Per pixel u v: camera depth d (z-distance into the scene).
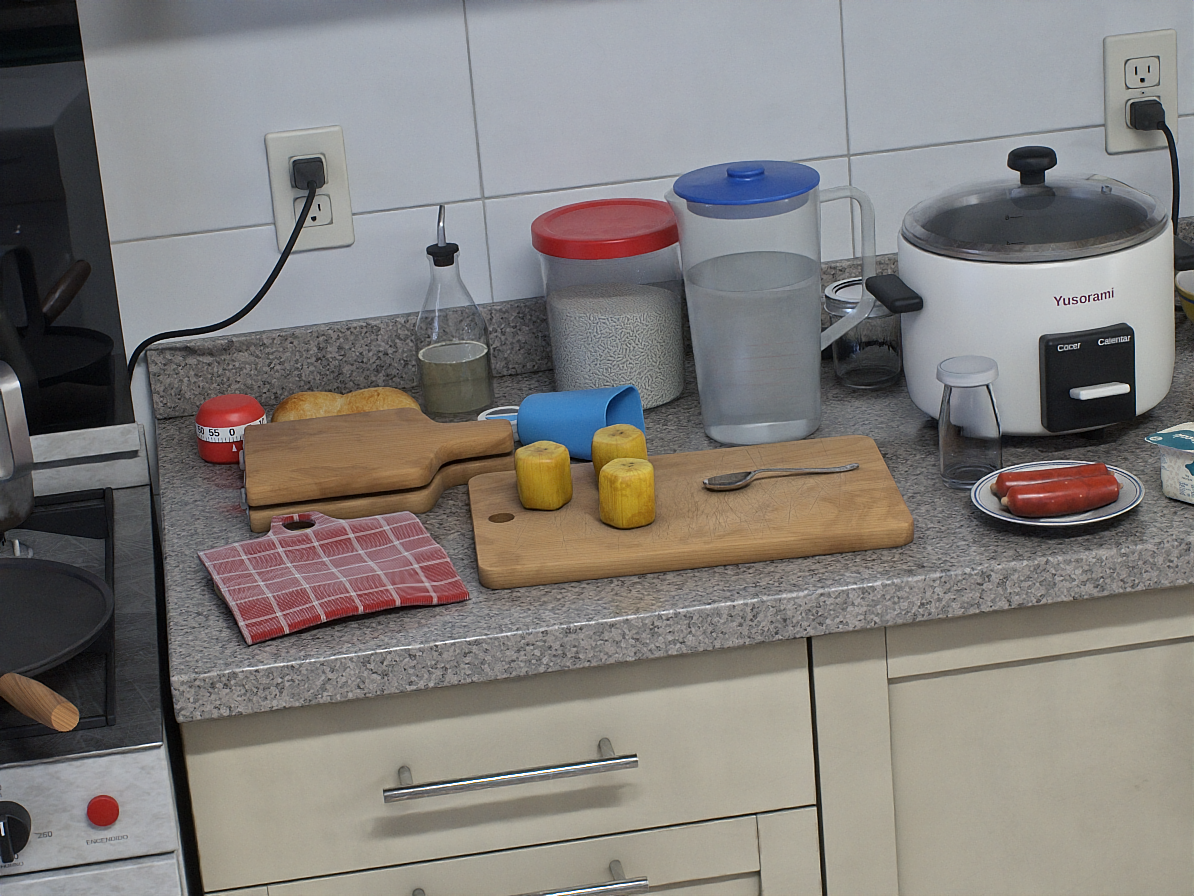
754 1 2.829
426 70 2.803
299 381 2.863
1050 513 2.424
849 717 2.438
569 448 2.647
